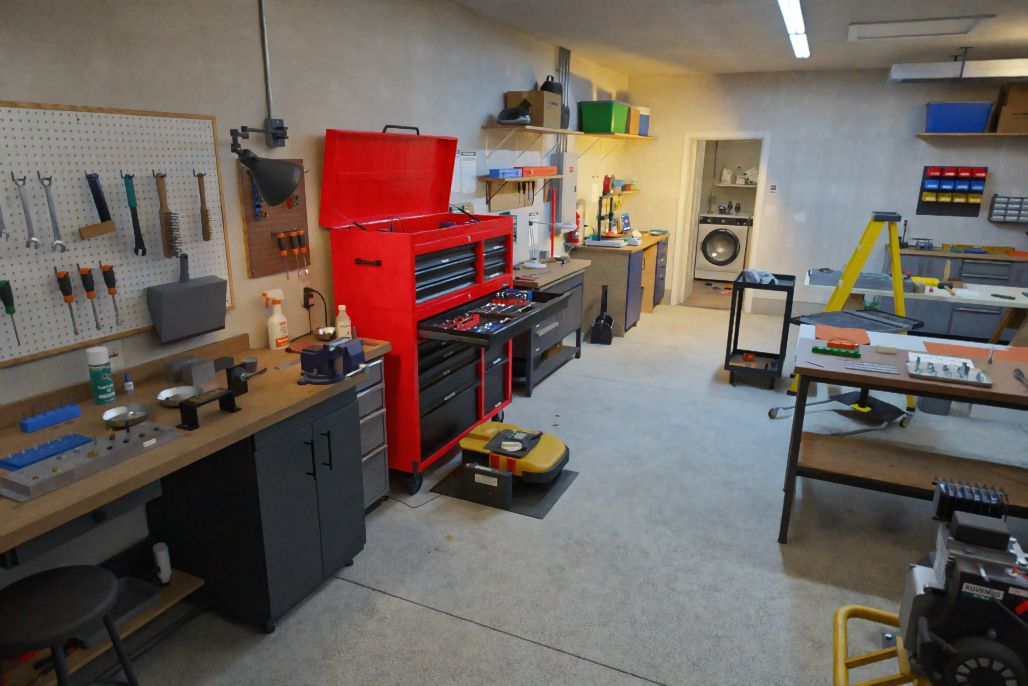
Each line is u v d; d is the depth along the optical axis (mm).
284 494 2437
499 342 3243
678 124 7753
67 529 1710
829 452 3201
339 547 2785
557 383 5384
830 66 6756
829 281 5473
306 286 3307
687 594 2806
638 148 8009
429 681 2322
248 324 3001
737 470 3929
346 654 2441
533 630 2579
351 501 2821
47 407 2221
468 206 4676
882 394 5247
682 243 8092
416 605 2711
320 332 3276
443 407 3636
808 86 7113
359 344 2541
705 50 5876
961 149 6693
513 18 4631
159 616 2624
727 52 5968
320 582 2730
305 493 2543
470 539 3182
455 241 3525
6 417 2109
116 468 1852
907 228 7055
